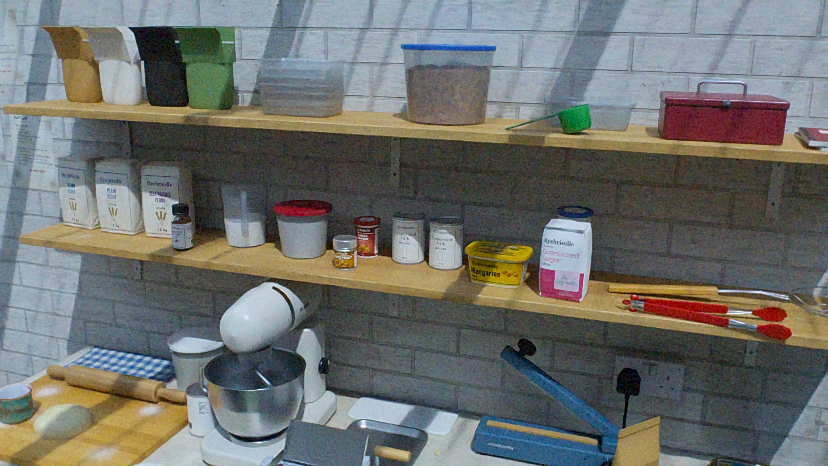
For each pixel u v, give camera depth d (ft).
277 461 4.394
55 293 7.023
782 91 4.604
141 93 5.747
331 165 5.745
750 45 4.599
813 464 5.101
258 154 5.931
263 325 4.877
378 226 5.479
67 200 6.121
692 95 4.297
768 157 3.976
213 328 6.370
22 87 6.549
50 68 6.397
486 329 5.658
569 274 4.582
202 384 5.336
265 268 5.200
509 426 5.287
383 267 5.258
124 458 5.056
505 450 5.211
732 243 4.923
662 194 4.994
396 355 5.970
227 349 6.512
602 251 5.222
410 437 5.503
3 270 7.176
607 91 4.947
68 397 5.880
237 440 5.095
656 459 4.643
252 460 4.934
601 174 5.094
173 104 5.622
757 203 4.812
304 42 5.568
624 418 5.303
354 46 5.447
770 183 4.732
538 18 4.976
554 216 5.273
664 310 4.383
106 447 5.185
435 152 5.445
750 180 4.792
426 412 5.823
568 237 4.547
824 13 4.425
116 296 6.781
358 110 5.560
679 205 4.975
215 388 4.909
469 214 5.476
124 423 5.509
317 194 5.846
